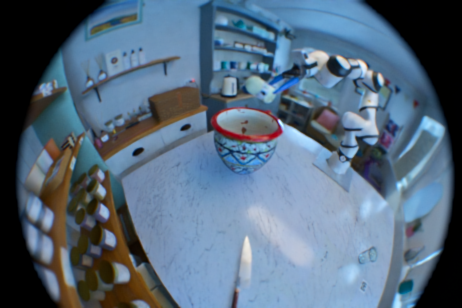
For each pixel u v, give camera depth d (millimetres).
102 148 596
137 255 580
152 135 765
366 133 444
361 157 1615
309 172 697
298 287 330
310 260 394
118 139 655
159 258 374
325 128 1898
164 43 630
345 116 507
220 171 659
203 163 689
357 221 490
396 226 589
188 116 876
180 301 286
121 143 622
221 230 472
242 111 580
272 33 1002
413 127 607
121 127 771
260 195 582
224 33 856
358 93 1280
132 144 681
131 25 287
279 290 329
